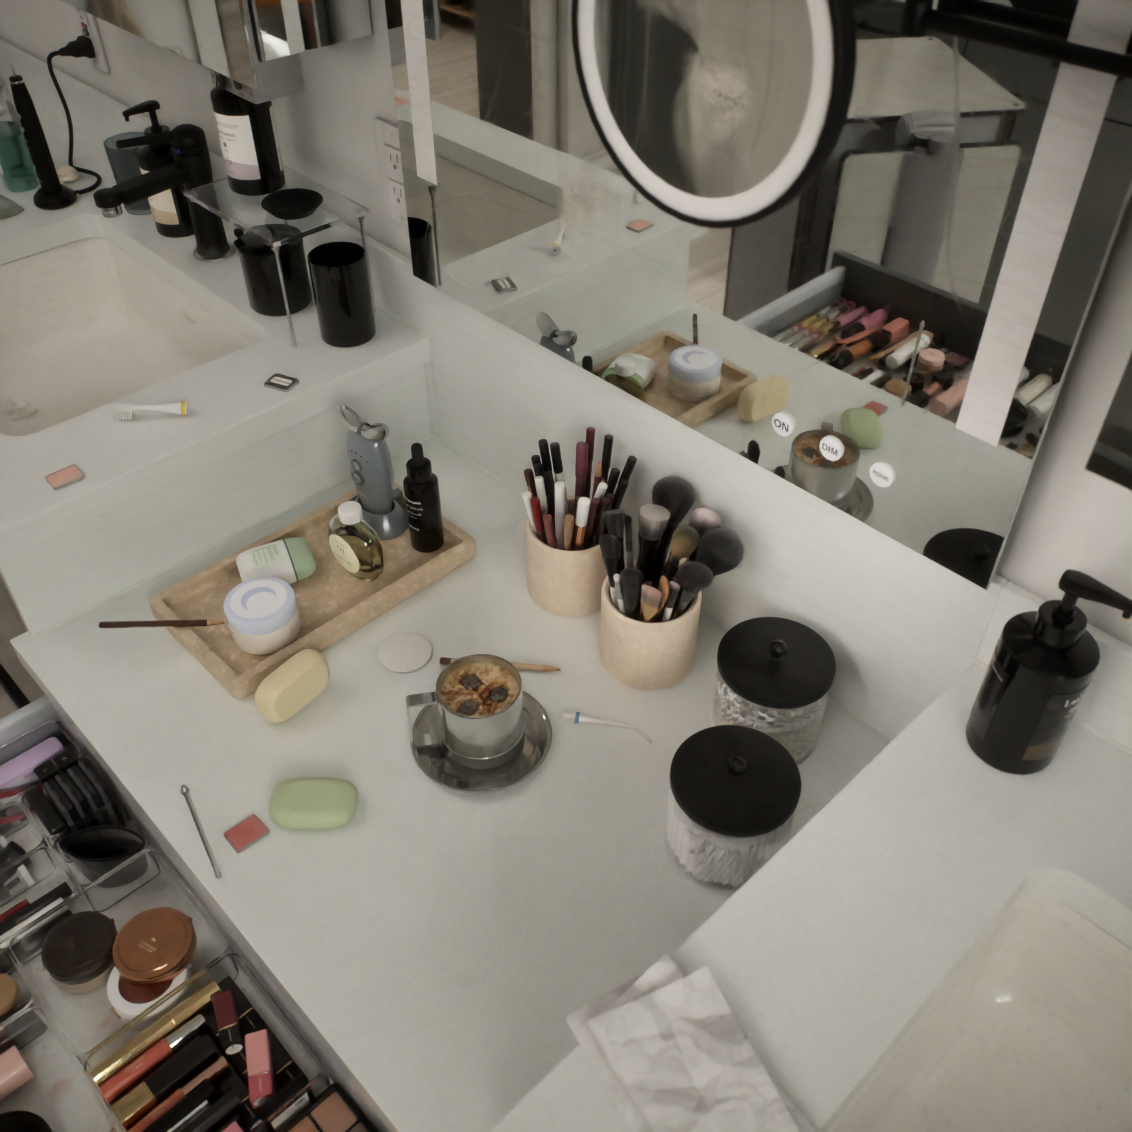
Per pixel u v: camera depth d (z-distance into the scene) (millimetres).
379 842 965
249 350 1301
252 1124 891
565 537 1098
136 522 1175
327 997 858
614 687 1102
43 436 1168
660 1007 678
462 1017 846
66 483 1100
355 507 1159
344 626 1144
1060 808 808
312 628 1152
